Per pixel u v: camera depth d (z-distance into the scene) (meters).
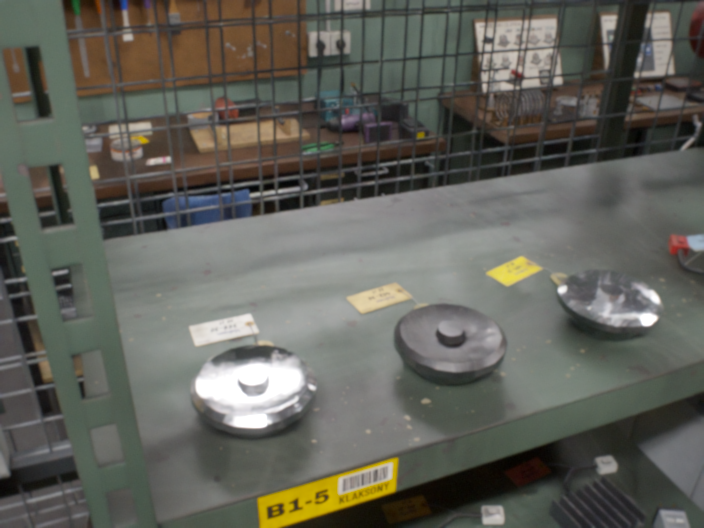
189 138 2.533
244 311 0.625
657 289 0.672
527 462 0.902
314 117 2.756
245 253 0.713
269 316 0.619
